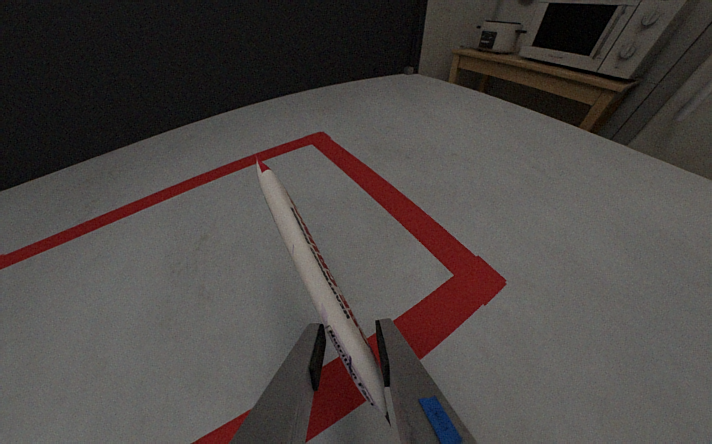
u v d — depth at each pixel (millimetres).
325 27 563
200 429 130
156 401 141
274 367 160
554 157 360
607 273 197
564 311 175
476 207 273
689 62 635
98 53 358
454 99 577
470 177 317
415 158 354
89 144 438
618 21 577
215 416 136
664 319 159
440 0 911
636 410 120
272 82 595
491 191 294
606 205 268
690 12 564
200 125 527
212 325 183
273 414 53
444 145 385
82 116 401
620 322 162
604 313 169
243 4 437
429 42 1044
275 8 474
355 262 226
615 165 342
